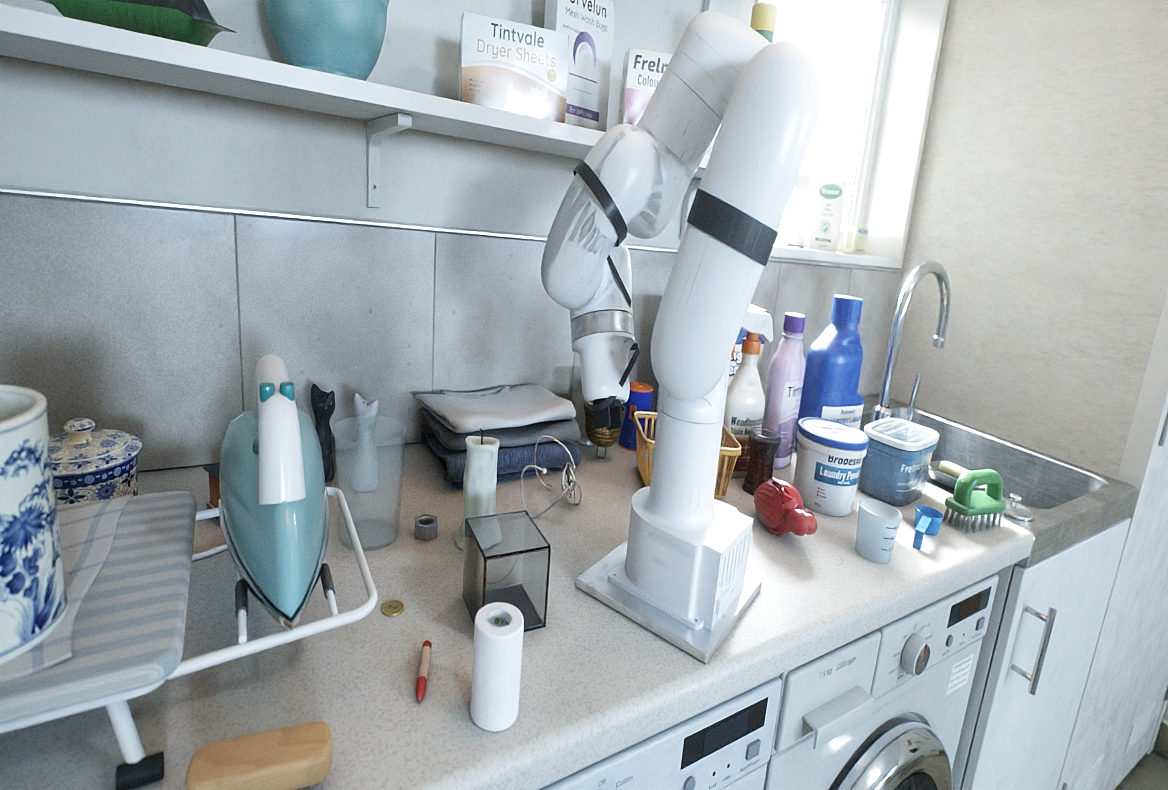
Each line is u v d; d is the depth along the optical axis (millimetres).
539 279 1120
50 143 732
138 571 500
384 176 946
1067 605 1208
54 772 433
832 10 1605
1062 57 1407
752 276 528
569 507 906
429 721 514
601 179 604
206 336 854
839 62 1661
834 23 1619
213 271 842
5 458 382
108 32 557
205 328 851
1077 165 1390
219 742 426
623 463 1088
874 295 1706
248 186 851
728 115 515
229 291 858
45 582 417
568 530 842
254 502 513
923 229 1706
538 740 510
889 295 1746
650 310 1279
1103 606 1353
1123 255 1324
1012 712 1162
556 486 967
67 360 777
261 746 427
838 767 886
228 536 562
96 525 551
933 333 1693
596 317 661
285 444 496
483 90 845
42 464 411
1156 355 1282
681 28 1184
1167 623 1774
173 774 443
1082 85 1376
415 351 1022
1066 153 1407
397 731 501
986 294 1570
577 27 976
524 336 1129
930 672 994
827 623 720
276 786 417
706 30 591
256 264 868
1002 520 1032
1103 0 1337
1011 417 1530
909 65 1683
